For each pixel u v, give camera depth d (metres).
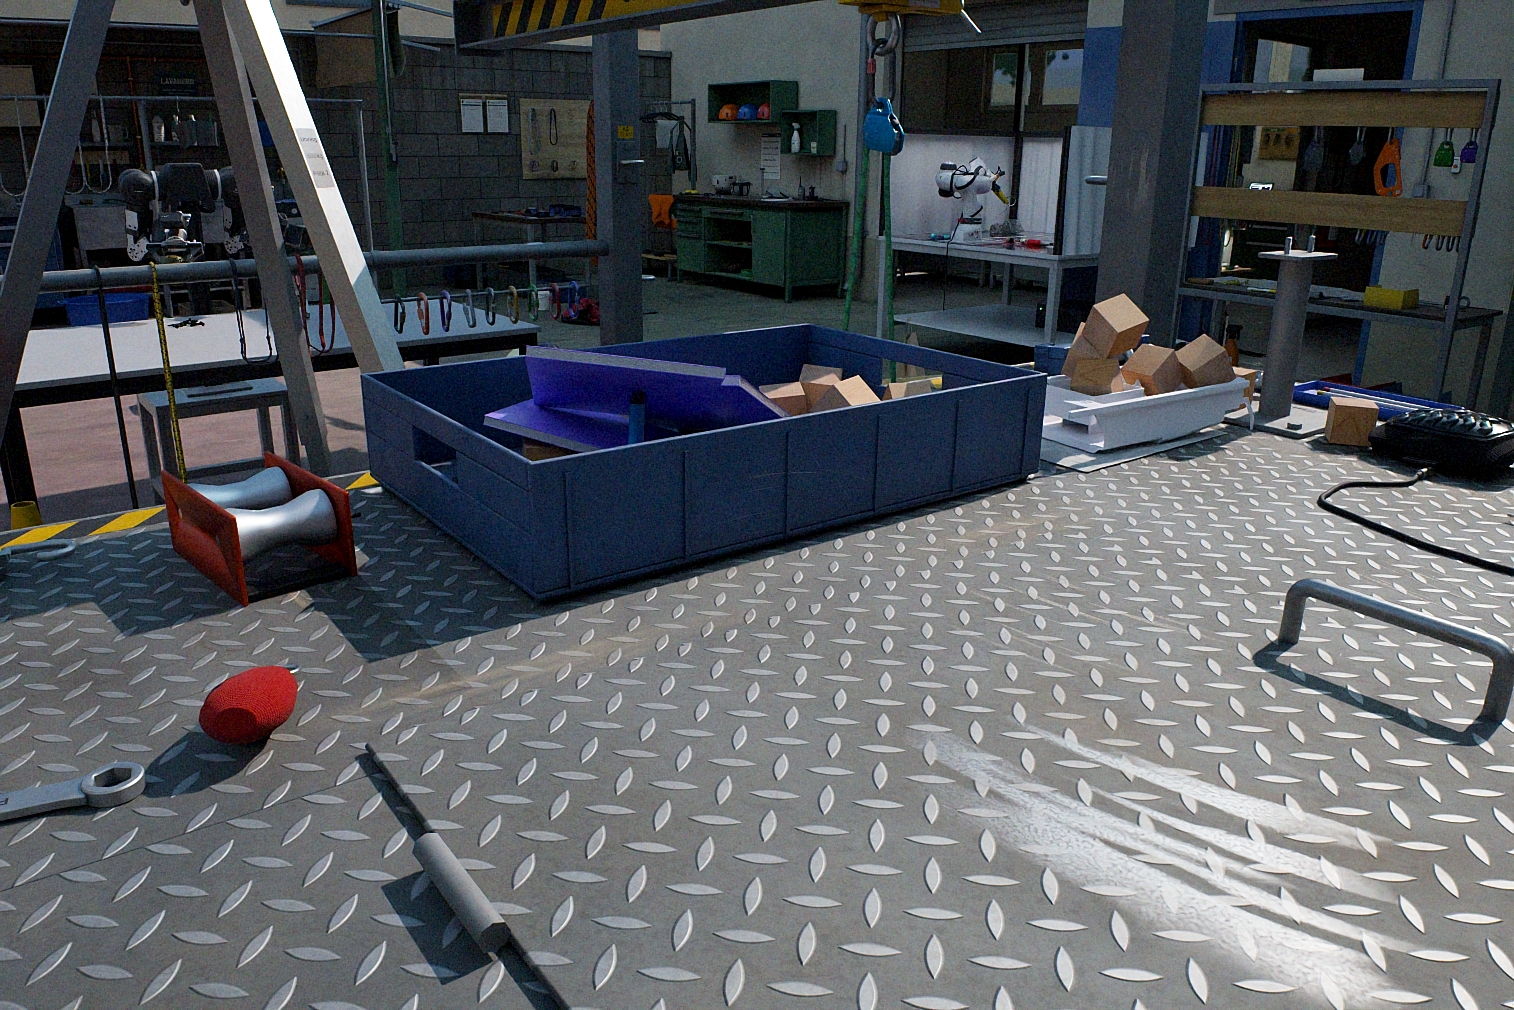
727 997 0.442
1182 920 0.488
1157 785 0.594
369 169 9.631
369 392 1.076
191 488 0.869
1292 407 1.495
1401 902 0.498
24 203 1.660
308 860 0.534
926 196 7.065
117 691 0.695
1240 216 4.549
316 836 0.554
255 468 4.080
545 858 0.528
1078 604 0.833
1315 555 0.962
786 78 9.764
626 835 0.547
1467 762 0.616
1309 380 6.460
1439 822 0.559
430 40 9.632
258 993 0.448
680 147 10.596
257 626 0.795
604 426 1.100
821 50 9.328
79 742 0.634
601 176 3.169
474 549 0.915
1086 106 7.066
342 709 0.680
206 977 0.455
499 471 0.839
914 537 0.997
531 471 0.793
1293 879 0.515
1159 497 1.121
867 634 0.778
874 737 0.642
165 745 0.634
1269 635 0.782
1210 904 0.496
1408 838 0.546
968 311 7.342
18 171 8.029
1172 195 1.781
